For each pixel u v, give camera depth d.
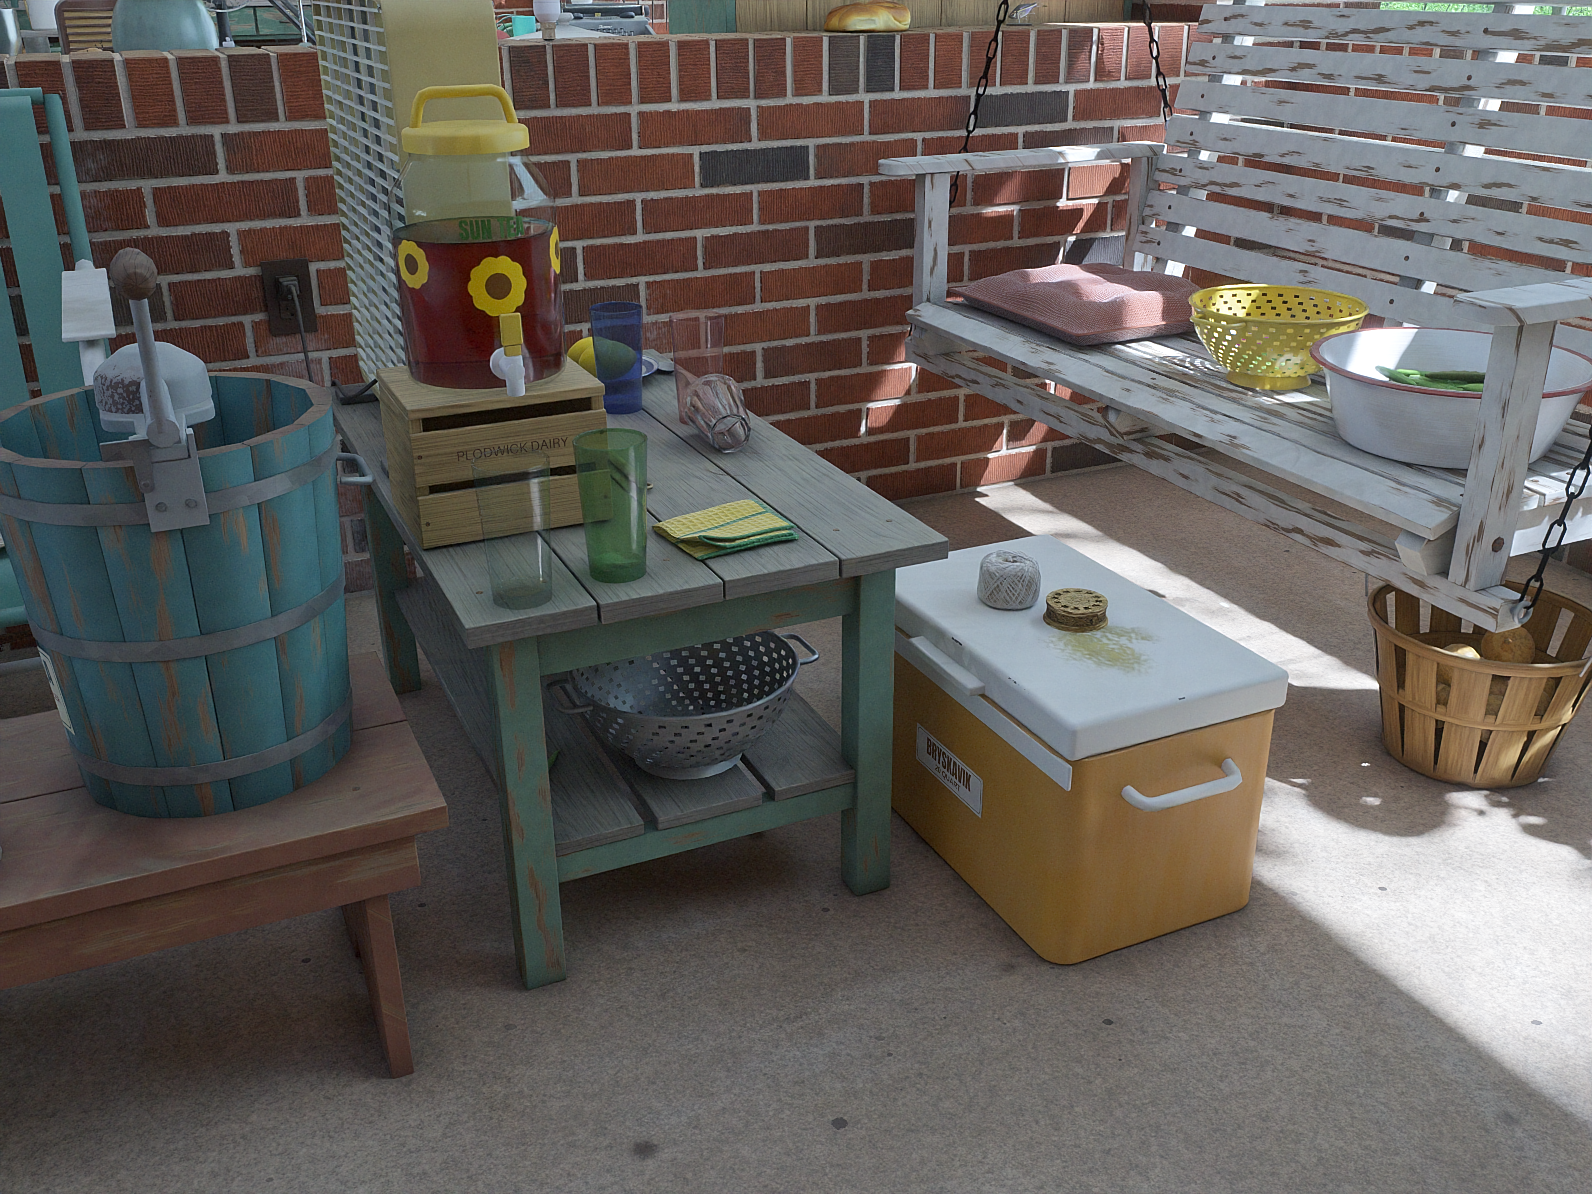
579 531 1.522
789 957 1.587
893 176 2.642
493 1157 1.325
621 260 2.481
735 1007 1.512
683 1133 1.350
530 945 1.519
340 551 1.353
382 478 1.684
